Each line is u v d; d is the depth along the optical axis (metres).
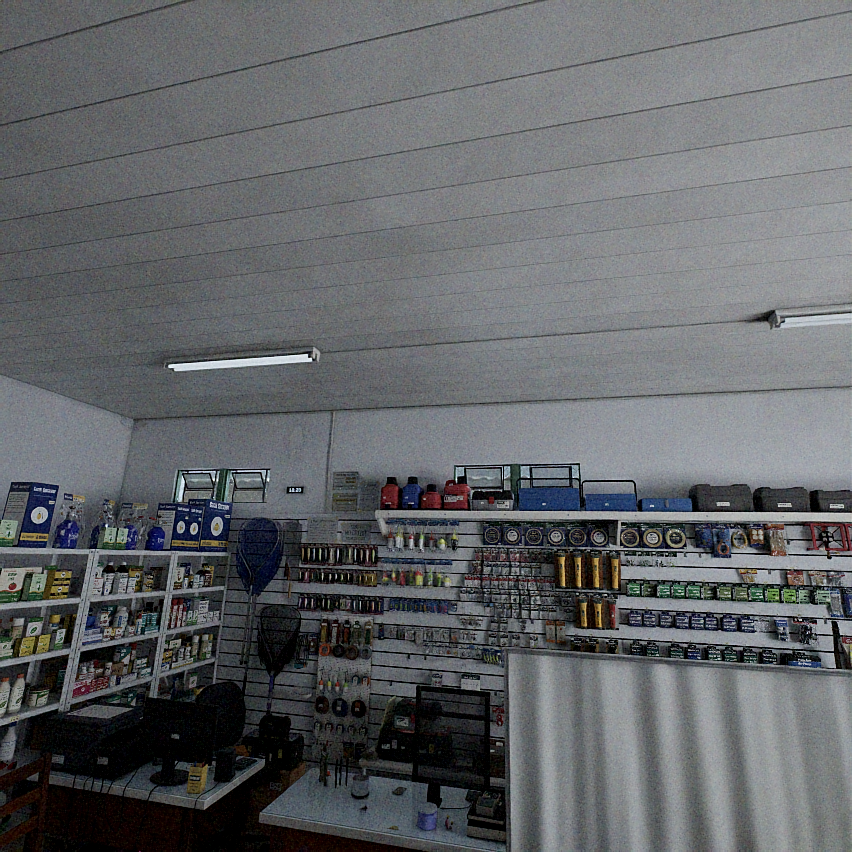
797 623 3.577
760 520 3.538
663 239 2.194
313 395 4.498
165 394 4.589
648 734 1.924
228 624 4.602
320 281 2.610
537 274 2.491
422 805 2.419
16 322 3.191
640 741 1.929
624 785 1.893
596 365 3.627
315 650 4.305
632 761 1.914
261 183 1.928
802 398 3.969
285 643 4.342
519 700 2.058
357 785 2.653
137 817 2.649
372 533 4.501
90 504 4.948
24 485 3.006
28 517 2.957
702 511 3.674
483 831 2.295
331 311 2.930
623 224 2.104
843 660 3.459
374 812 2.506
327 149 1.757
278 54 1.426
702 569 3.807
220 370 3.939
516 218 2.085
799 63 1.411
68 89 1.554
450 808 2.549
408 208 2.043
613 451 4.207
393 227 2.164
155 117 1.646
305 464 4.864
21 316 3.105
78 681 3.218
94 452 5.012
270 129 1.680
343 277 2.566
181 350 3.565
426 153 1.762
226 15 1.326
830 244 2.196
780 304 2.711
